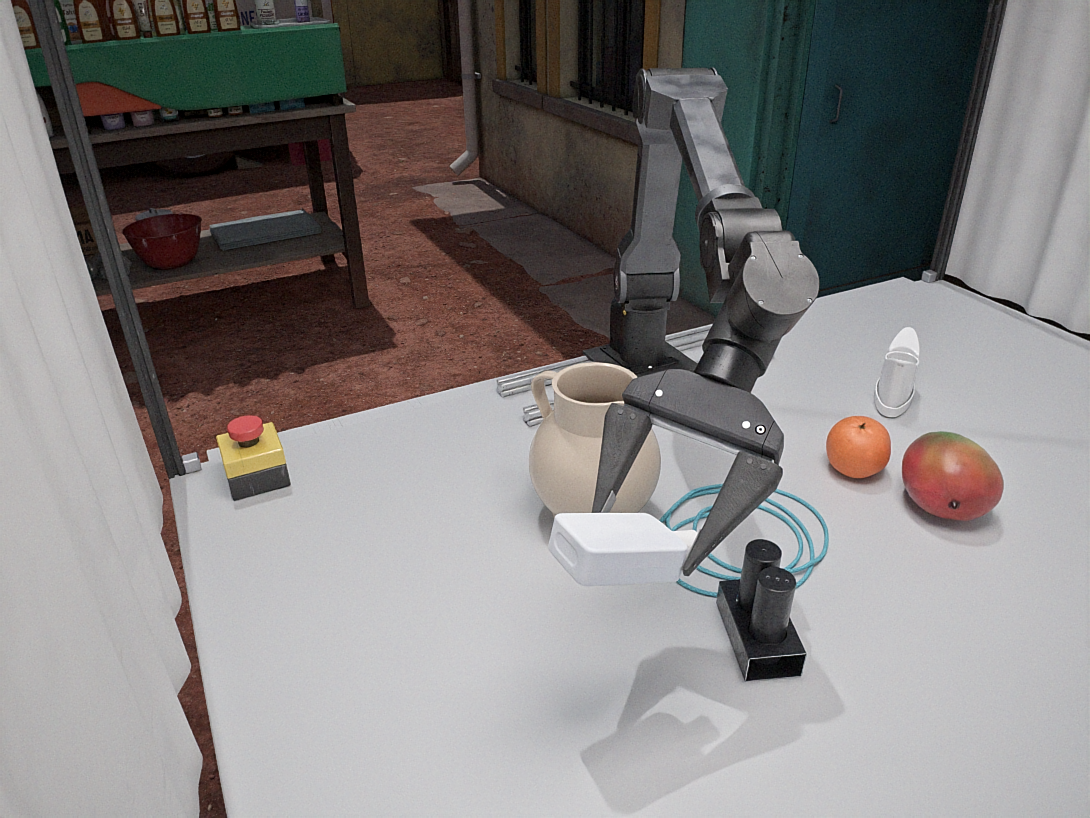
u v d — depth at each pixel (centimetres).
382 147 559.7
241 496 92.4
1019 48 125.3
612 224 356.5
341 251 309.3
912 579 79.6
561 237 386.0
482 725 65.7
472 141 464.6
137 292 336.0
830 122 272.4
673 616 76.0
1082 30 116.0
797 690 68.2
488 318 307.3
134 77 242.2
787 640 69.1
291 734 65.0
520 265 354.6
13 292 41.7
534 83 408.9
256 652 72.7
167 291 336.6
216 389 262.0
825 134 274.2
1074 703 66.0
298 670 70.8
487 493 93.2
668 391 63.2
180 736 58.7
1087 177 120.6
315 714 66.7
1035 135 126.2
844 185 289.4
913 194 308.4
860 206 298.1
